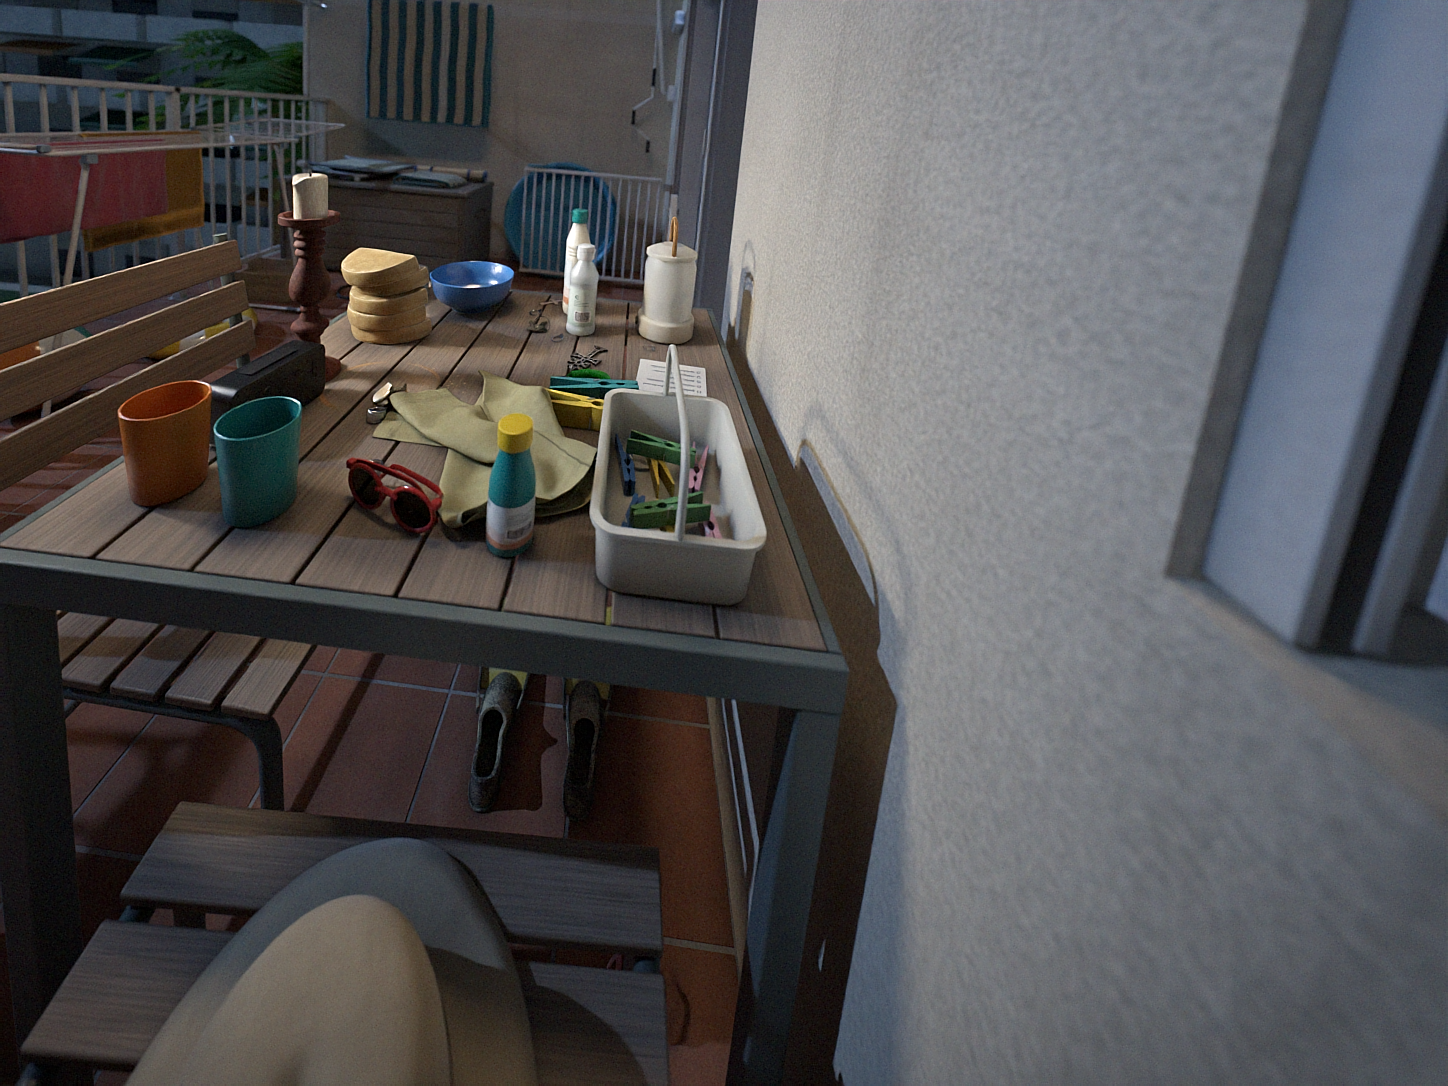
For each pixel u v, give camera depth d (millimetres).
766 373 755
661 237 3571
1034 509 261
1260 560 179
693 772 848
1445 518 189
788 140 743
